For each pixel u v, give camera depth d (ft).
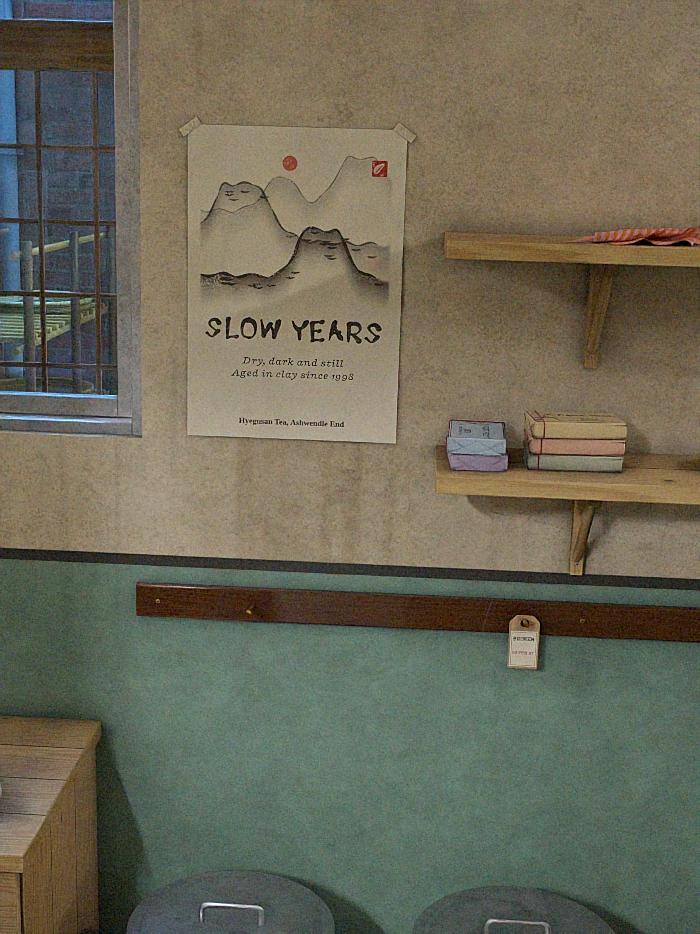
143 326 7.389
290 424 7.457
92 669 7.877
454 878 8.049
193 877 7.714
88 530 7.683
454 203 7.133
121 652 7.841
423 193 7.131
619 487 6.650
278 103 7.068
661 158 7.015
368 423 7.428
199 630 7.780
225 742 7.934
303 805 7.998
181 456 7.548
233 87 7.063
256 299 7.311
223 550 7.662
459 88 6.995
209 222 7.229
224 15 6.982
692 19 6.847
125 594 7.756
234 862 8.114
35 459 7.604
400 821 7.984
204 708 7.891
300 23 6.968
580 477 6.762
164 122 7.127
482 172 7.087
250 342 7.367
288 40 6.991
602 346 7.261
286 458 7.513
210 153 7.144
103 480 7.608
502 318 7.259
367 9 6.932
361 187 7.138
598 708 7.742
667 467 7.042
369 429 7.434
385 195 7.140
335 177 7.134
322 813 8.003
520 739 7.816
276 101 7.066
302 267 7.254
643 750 7.785
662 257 6.378
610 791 7.857
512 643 7.529
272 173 7.149
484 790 7.904
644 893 7.996
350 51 6.985
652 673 7.672
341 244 7.213
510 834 7.960
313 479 7.532
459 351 7.315
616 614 7.546
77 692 7.917
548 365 7.303
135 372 7.519
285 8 6.955
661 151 7.007
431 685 7.771
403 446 7.457
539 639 7.666
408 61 6.979
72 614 7.804
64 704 7.940
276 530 7.615
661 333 7.226
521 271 7.194
